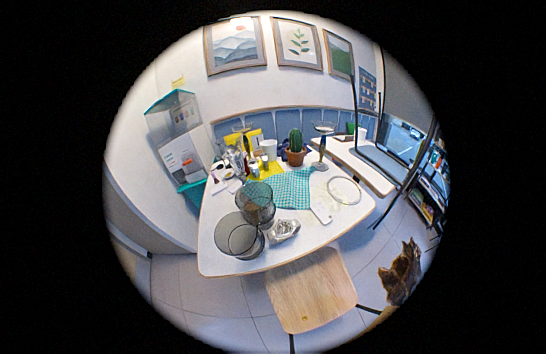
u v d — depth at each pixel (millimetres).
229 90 656
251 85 686
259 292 569
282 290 316
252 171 455
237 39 282
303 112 941
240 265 198
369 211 252
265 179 398
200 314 296
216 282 607
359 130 651
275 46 417
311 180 387
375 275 443
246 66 524
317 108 942
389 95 666
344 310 173
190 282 544
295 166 452
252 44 366
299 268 387
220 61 416
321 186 358
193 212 901
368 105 1044
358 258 636
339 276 315
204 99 622
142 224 350
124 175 171
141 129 274
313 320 176
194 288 506
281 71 645
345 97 938
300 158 419
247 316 385
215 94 634
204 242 240
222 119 751
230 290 566
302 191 351
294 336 215
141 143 302
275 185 378
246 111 778
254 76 630
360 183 1308
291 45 423
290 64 583
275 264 199
